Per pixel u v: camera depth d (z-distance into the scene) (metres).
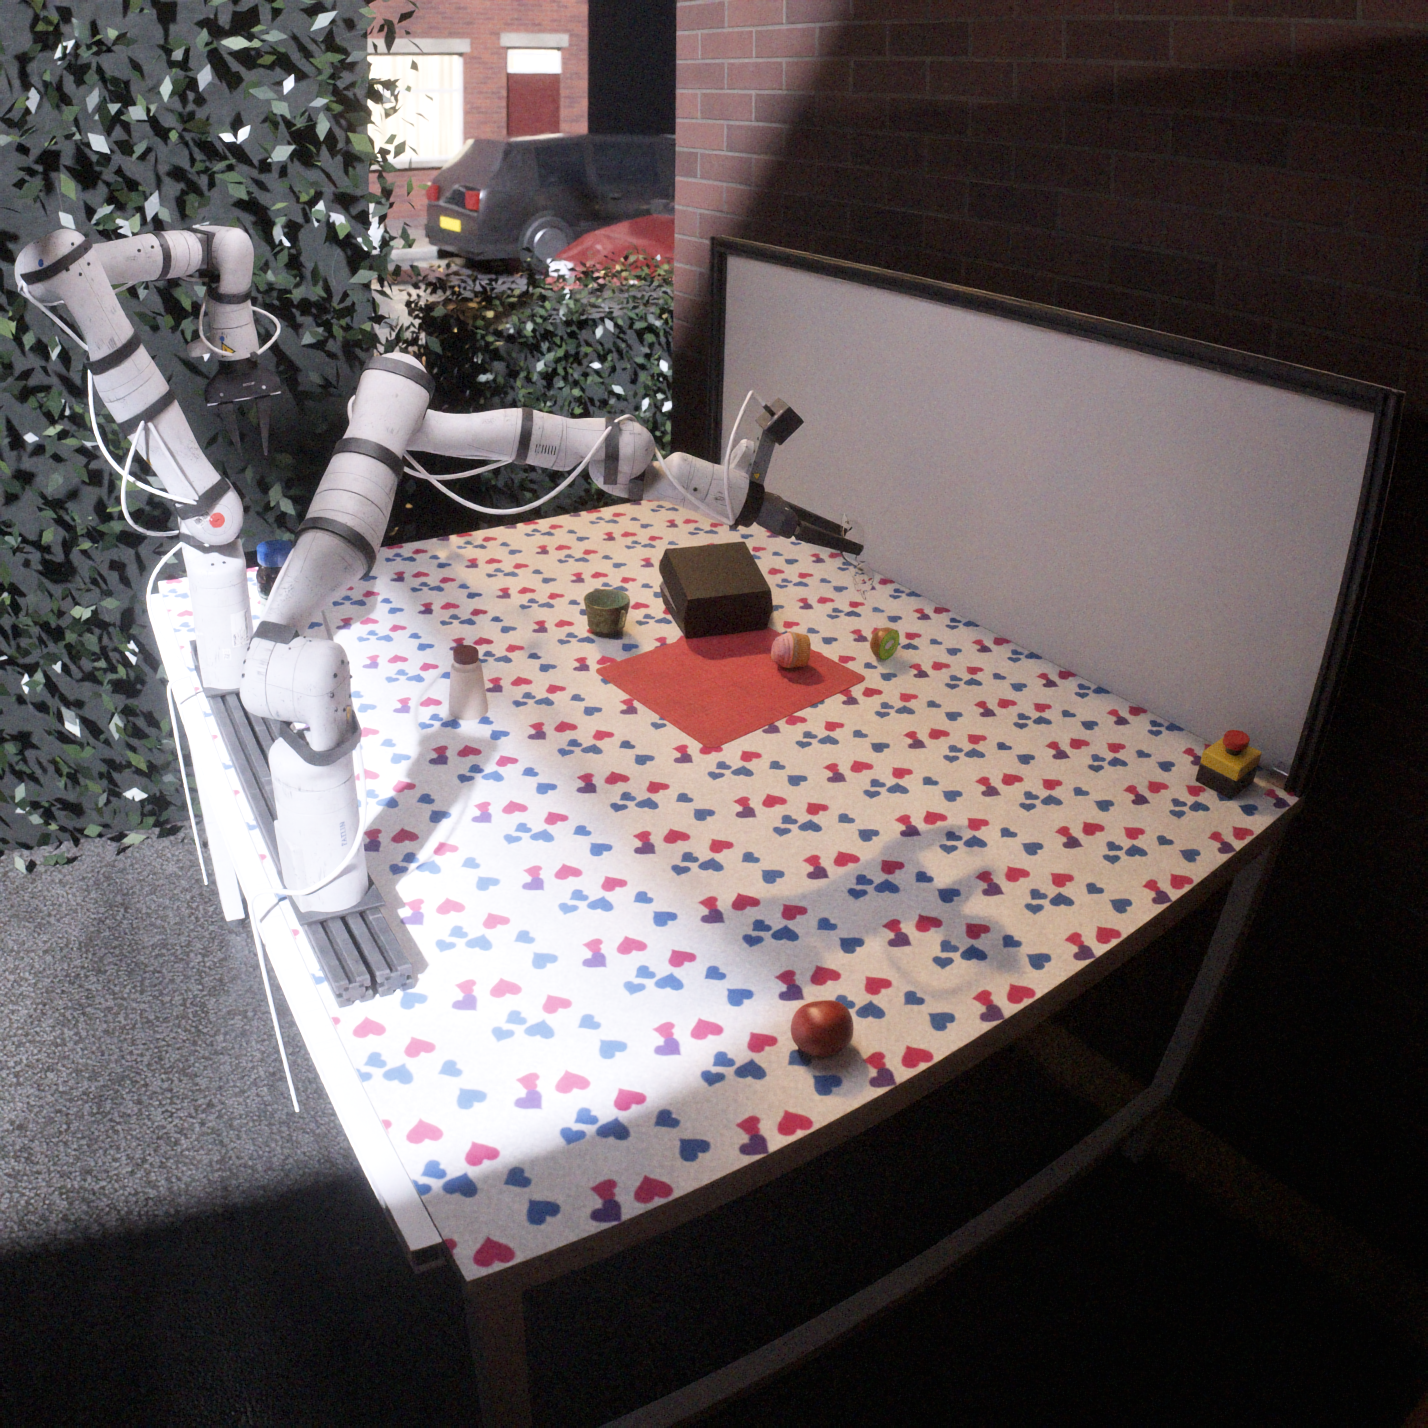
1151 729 1.506
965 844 1.285
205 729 1.563
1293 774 1.282
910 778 1.446
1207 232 1.551
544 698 1.695
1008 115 1.893
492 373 3.305
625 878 1.257
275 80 2.393
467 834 1.343
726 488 1.424
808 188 2.420
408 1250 0.735
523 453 1.429
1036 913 1.135
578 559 2.236
